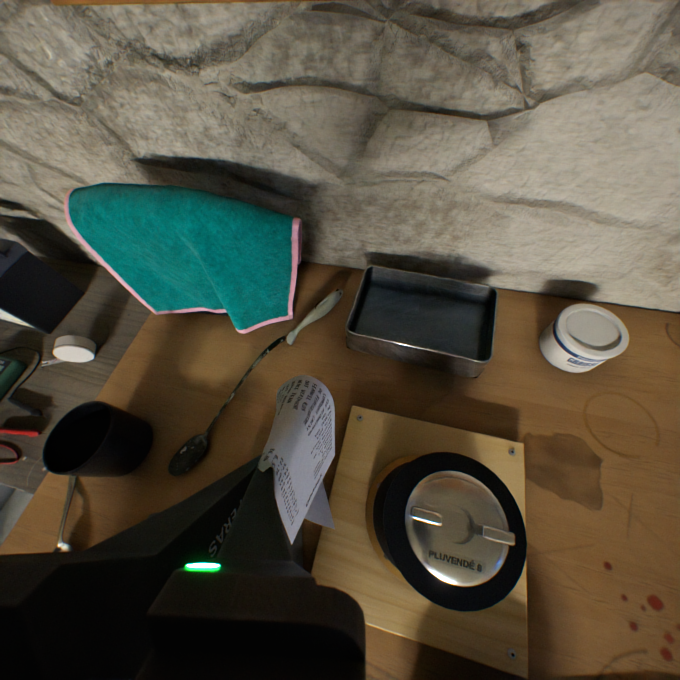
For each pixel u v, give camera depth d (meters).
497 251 0.430
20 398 0.590
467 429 0.388
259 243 0.351
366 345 0.421
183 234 0.339
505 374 0.418
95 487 0.386
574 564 0.316
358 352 0.450
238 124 0.360
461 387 0.414
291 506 0.137
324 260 0.535
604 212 0.347
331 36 0.270
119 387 0.450
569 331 0.385
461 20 0.243
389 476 0.322
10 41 0.339
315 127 0.342
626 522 0.330
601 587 0.306
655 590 0.302
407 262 0.491
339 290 0.481
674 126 0.268
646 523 0.328
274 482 0.105
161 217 0.328
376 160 0.358
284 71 0.302
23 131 0.445
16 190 0.571
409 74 0.280
